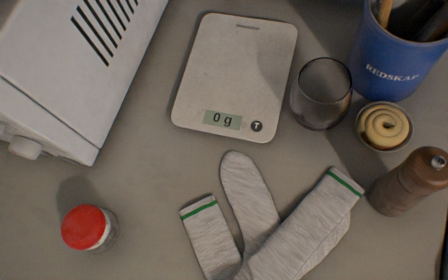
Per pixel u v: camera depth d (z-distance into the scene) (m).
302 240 0.510
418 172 0.386
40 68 0.430
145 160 0.600
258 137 0.575
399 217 0.530
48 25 0.425
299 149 0.580
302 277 0.516
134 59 0.626
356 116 0.589
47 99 0.454
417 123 0.575
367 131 0.556
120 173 0.597
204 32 0.653
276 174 0.570
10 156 0.627
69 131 0.511
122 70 0.599
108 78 0.567
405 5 0.545
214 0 0.698
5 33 0.376
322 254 0.515
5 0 0.386
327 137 0.582
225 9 0.688
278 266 0.495
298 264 0.496
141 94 0.644
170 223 0.561
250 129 0.581
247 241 0.529
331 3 0.669
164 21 0.693
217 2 0.696
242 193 0.555
